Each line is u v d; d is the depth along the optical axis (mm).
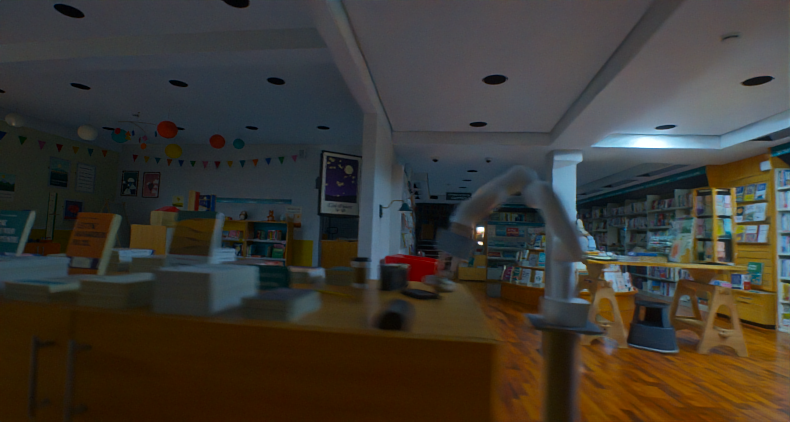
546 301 1232
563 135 4544
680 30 2212
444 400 683
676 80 2887
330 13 2226
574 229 1133
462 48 2929
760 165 4944
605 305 5520
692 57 2520
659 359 3207
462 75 3419
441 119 4720
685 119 4271
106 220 1246
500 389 2465
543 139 5082
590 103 3466
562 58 3005
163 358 758
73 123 6865
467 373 682
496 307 5552
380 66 3308
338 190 4133
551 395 1196
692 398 2377
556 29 2596
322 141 7597
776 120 3933
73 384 743
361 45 2951
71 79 4759
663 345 3390
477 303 5851
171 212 3937
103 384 771
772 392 2455
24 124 6342
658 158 5479
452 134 5243
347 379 708
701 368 2983
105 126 7007
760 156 4947
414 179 8660
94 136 6022
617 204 9230
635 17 2403
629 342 3596
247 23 3350
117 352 772
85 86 4984
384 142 4610
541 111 4259
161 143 8283
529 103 4031
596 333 1117
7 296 848
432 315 898
